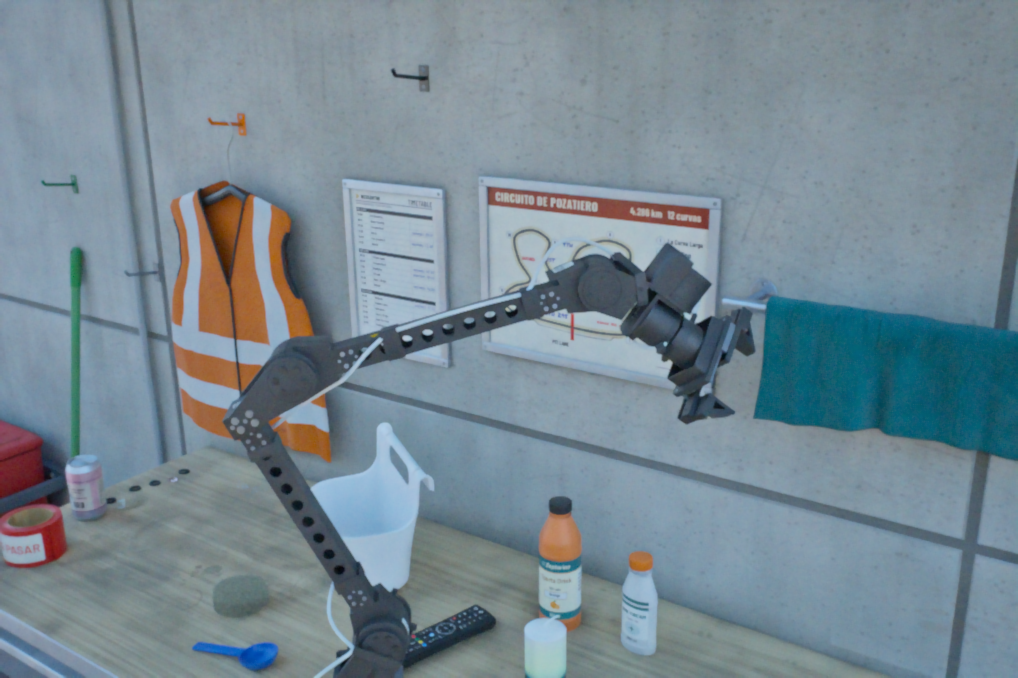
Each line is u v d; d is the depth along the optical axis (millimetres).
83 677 1711
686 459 1647
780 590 1609
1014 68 1232
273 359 1237
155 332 2413
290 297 2018
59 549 1902
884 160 1348
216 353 2194
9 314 2788
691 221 1526
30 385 2822
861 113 1349
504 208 1720
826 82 1365
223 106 2069
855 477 1487
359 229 1928
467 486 1948
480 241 1760
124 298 2449
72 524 2032
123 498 2139
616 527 1765
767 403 1443
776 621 1628
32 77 2433
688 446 1638
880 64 1320
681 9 1456
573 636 1642
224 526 2015
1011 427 1255
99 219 2424
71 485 2012
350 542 1704
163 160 2226
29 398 2845
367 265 1941
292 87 1943
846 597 1545
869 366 1345
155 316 2395
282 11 1906
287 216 1974
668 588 1735
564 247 1670
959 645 1466
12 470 2698
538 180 1673
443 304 1847
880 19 1306
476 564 1862
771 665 1562
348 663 1365
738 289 1517
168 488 2182
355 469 2123
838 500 1512
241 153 2074
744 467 1589
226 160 2106
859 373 1347
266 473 1298
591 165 1608
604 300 1244
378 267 1925
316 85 1905
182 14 2069
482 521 1949
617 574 1791
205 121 2113
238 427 1248
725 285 1528
